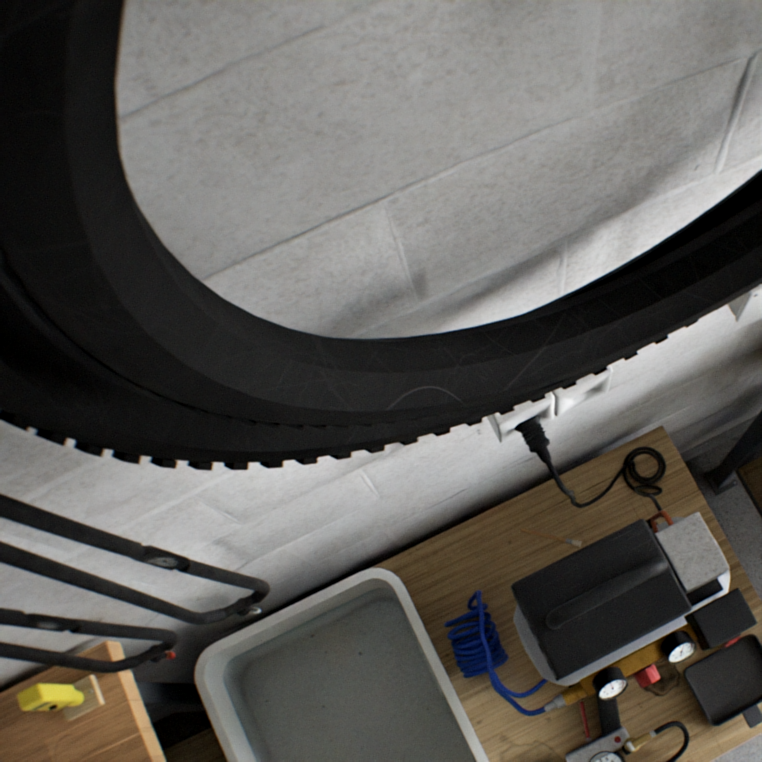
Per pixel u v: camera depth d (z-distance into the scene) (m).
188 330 0.275
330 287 0.608
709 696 1.357
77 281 0.215
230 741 1.189
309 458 0.556
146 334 0.253
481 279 0.715
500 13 0.434
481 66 0.468
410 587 1.401
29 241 0.192
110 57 0.167
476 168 0.559
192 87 0.378
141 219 0.231
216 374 0.301
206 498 0.846
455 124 0.507
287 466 0.877
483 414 0.635
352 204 0.532
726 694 1.358
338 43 0.400
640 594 1.058
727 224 0.495
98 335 0.241
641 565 1.011
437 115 0.491
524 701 1.354
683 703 1.355
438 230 0.608
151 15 0.328
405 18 0.406
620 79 0.540
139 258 0.232
